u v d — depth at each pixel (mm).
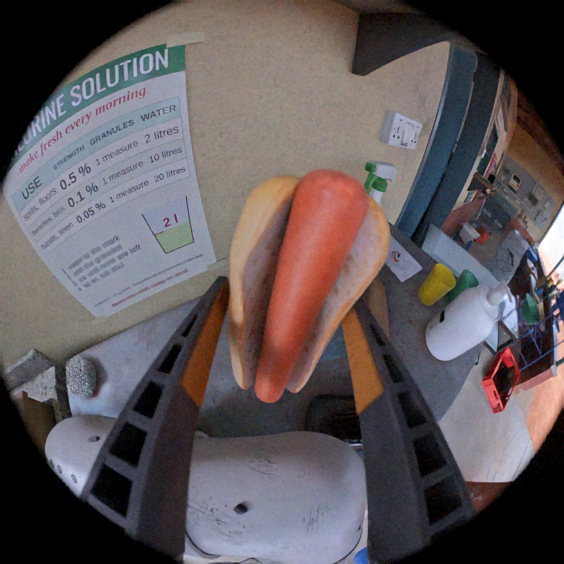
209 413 274
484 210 2911
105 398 237
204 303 73
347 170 381
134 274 279
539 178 1129
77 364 228
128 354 311
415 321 410
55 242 137
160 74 96
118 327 331
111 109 92
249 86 168
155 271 305
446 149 920
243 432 261
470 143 731
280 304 63
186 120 166
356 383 63
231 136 219
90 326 272
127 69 64
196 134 191
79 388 198
